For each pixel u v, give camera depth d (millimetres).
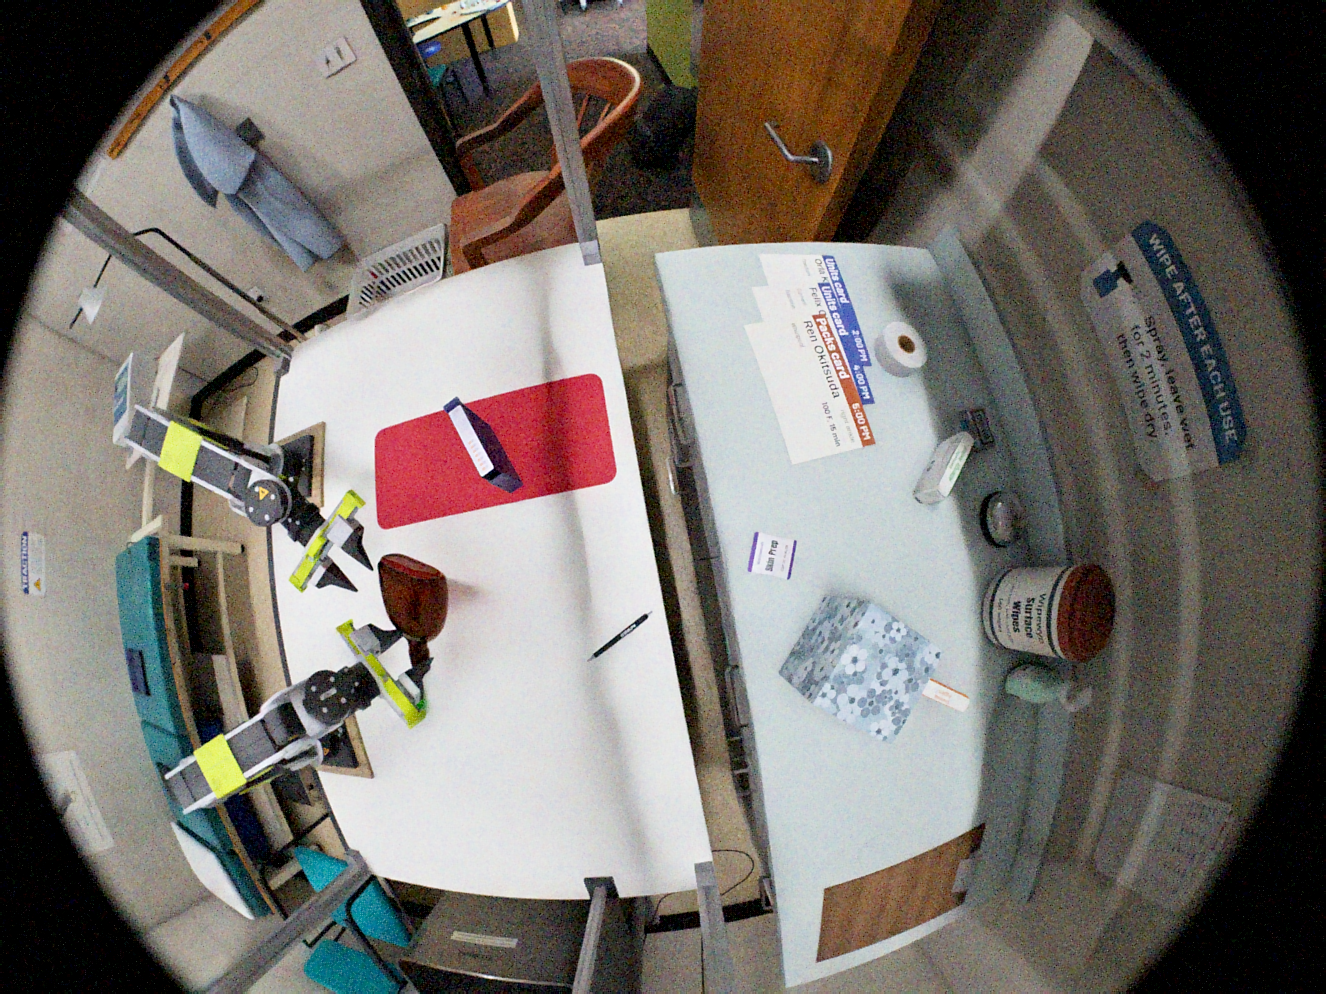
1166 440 219
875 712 352
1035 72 138
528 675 677
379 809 635
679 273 545
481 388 740
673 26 1201
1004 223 378
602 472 715
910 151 489
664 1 1105
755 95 614
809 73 411
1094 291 271
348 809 631
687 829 639
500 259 1081
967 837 433
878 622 363
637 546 703
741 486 508
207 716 1098
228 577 1394
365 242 1212
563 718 668
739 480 509
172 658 791
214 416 1508
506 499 711
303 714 344
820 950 411
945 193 467
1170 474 219
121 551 826
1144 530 274
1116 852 185
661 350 1493
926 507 503
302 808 1249
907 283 547
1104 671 336
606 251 1554
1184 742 144
